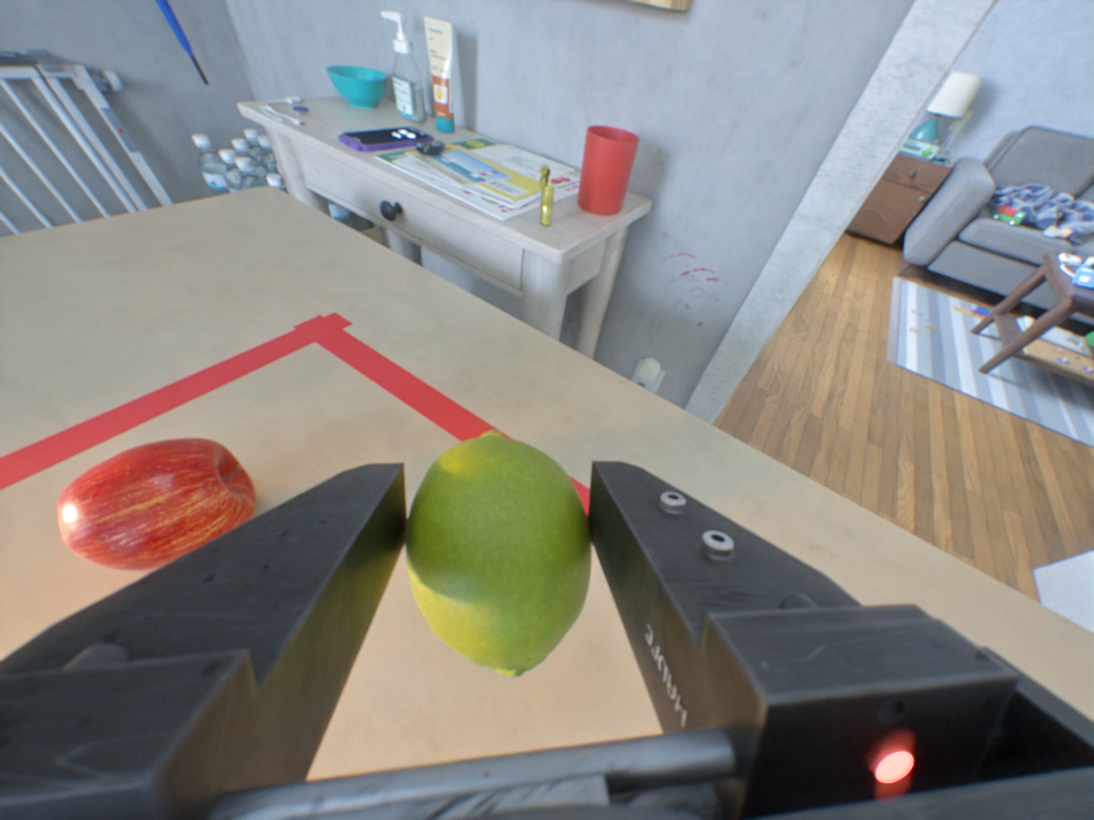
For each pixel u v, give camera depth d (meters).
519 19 0.663
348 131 0.707
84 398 0.320
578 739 0.219
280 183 0.923
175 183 1.139
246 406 0.336
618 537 0.095
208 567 0.067
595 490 0.118
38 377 0.328
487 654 0.099
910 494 1.367
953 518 1.322
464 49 0.745
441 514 0.101
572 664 0.242
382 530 0.094
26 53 0.855
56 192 0.934
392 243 1.074
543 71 0.688
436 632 0.105
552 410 0.383
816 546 0.322
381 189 0.692
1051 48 2.335
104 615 0.057
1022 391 1.899
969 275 2.450
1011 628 0.298
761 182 0.604
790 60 0.513
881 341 2.049
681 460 0.363
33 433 0.295
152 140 1.062
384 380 0.378
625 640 0.255
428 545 0.100
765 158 0.585
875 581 0.308
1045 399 1.879
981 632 0.293
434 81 0.729
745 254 0.675
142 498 0.207
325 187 0.783
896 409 1.679
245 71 1.143
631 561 0.085
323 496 0.093
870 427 1.577
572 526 0.110
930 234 2.429
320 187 0.793
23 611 0.224
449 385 0.386
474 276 1.097
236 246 0.496
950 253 2.440
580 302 0.821
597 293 0.783
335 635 0.068
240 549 0.072
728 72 0.553
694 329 0.810
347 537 0.077
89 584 0.236
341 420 0.340
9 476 0.271
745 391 1.621
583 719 0.225
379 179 0.625
